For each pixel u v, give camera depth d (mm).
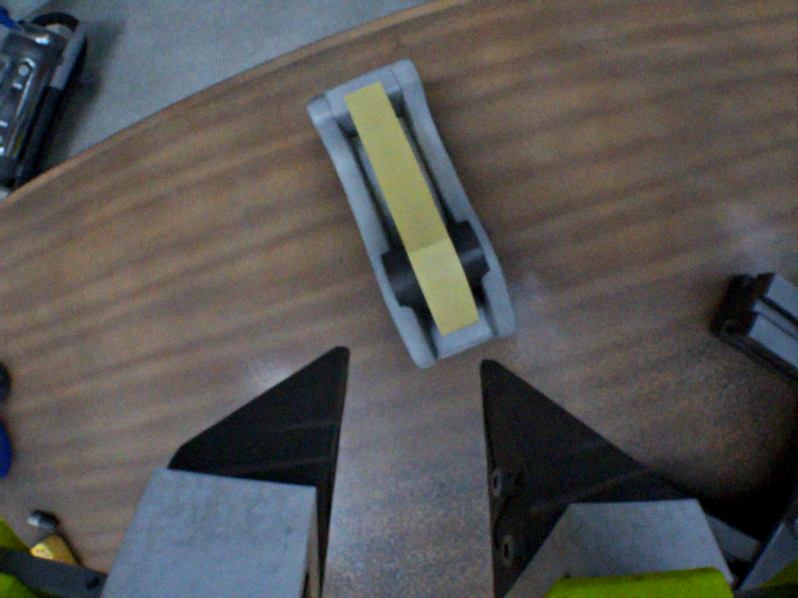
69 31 1216
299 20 1141
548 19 257
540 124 259
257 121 275
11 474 298
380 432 269
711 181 249
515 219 261
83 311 289
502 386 109
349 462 271
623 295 255
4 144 990
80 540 292
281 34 1146
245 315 277
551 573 63
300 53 272
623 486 74
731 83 246
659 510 60
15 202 295
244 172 276
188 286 280
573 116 257
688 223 251
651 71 251
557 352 259
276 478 70
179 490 55
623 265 255
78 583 54
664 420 253
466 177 263
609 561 53
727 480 248
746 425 247
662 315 253
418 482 267
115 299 286
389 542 269
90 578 55
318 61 271
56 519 294
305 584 56
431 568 267
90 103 1205
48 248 291
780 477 244
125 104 1192
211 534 51
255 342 276
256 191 276
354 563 271
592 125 256
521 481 83
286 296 274
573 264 258
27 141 1041
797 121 241
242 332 277
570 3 256
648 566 53
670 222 252
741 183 247
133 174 284
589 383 257
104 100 1200
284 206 274
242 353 277
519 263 261
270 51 1149
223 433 79
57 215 291
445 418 266
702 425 250
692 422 251
